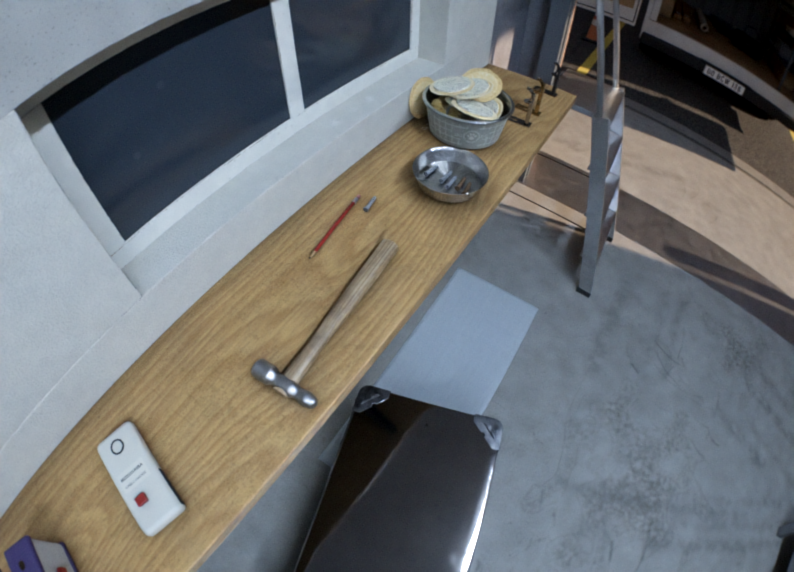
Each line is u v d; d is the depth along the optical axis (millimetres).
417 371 1490
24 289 359
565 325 1588
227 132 617
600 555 1062
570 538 1111
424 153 783
